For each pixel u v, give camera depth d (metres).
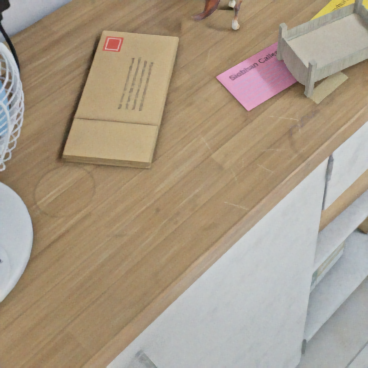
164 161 1.069
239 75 1.171
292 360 1.621
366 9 1.193
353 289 1.797
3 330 0.917
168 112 1.125
